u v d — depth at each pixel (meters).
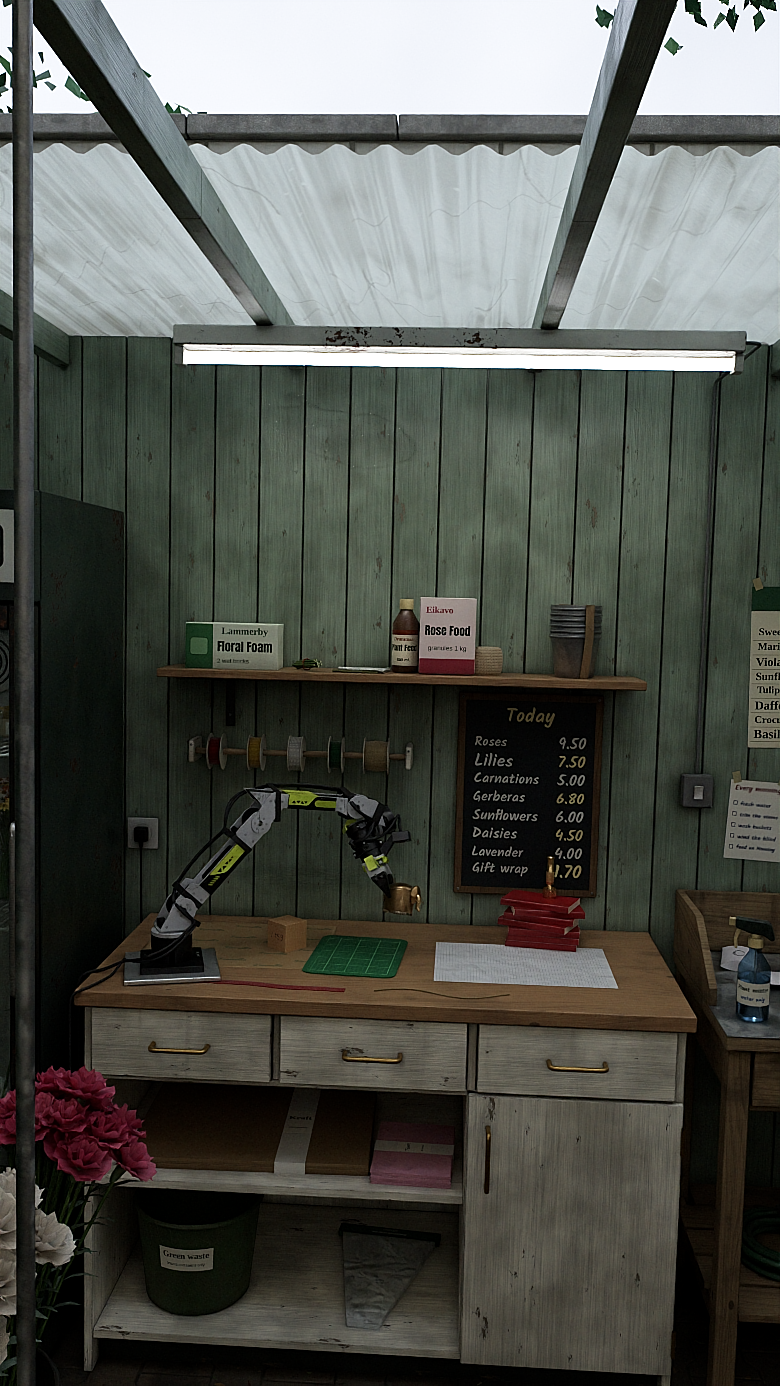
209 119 3.069
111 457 3.034
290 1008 2.479
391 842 2.799
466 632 2.865
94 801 2.822
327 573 3.027
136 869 3.123
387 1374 2.624
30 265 0.648
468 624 2.863
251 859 3.103
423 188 1.982
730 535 2.962
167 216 2.136
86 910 2.784
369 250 2.337
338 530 3.016
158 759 3.094
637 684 2.808
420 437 2.985
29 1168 0.691
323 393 2.989
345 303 2.739
